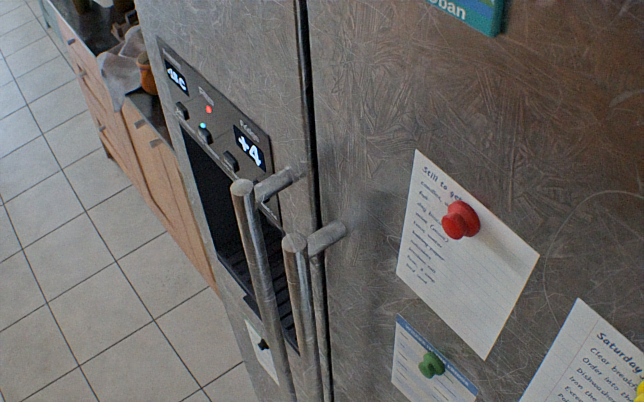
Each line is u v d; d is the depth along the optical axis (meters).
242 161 0.667
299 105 0.483
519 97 0.279
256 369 1.385
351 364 0.730
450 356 0.488
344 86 0.411
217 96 0.628
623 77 0.220
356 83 0.396
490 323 0.407
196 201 0.975
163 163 1.603
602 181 0.259
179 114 0.774
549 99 0.263
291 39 0.437
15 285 2.177
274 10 0.435
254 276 0.642
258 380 1.459
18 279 2.197
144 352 1.980
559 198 0.290
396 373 0.614
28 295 2.144
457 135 0.336
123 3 1.742
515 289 0.361
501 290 0.375
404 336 0.546
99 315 2.083
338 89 0.420
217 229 1.011
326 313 0.730
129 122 1.780
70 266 2.236
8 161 2.669
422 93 0.343
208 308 2.096
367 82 0.385
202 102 0.681
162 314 2.085
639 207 0.245
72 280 2.191
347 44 0.380
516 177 0.311
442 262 0.421
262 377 1.377
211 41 0.570
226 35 0.532
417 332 0.517
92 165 2.612
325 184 0.520
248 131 0.603
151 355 1.972
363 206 0.481
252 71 0.525
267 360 1.193
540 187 0.299
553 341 0.353
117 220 2.386
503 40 0.268
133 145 1.914
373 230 0.488
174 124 0.847
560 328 0.341
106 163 2.615
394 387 0.644
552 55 0.247
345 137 0.448
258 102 0.550
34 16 3.650
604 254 0.280
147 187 2.069
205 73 0.630
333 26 0.382
